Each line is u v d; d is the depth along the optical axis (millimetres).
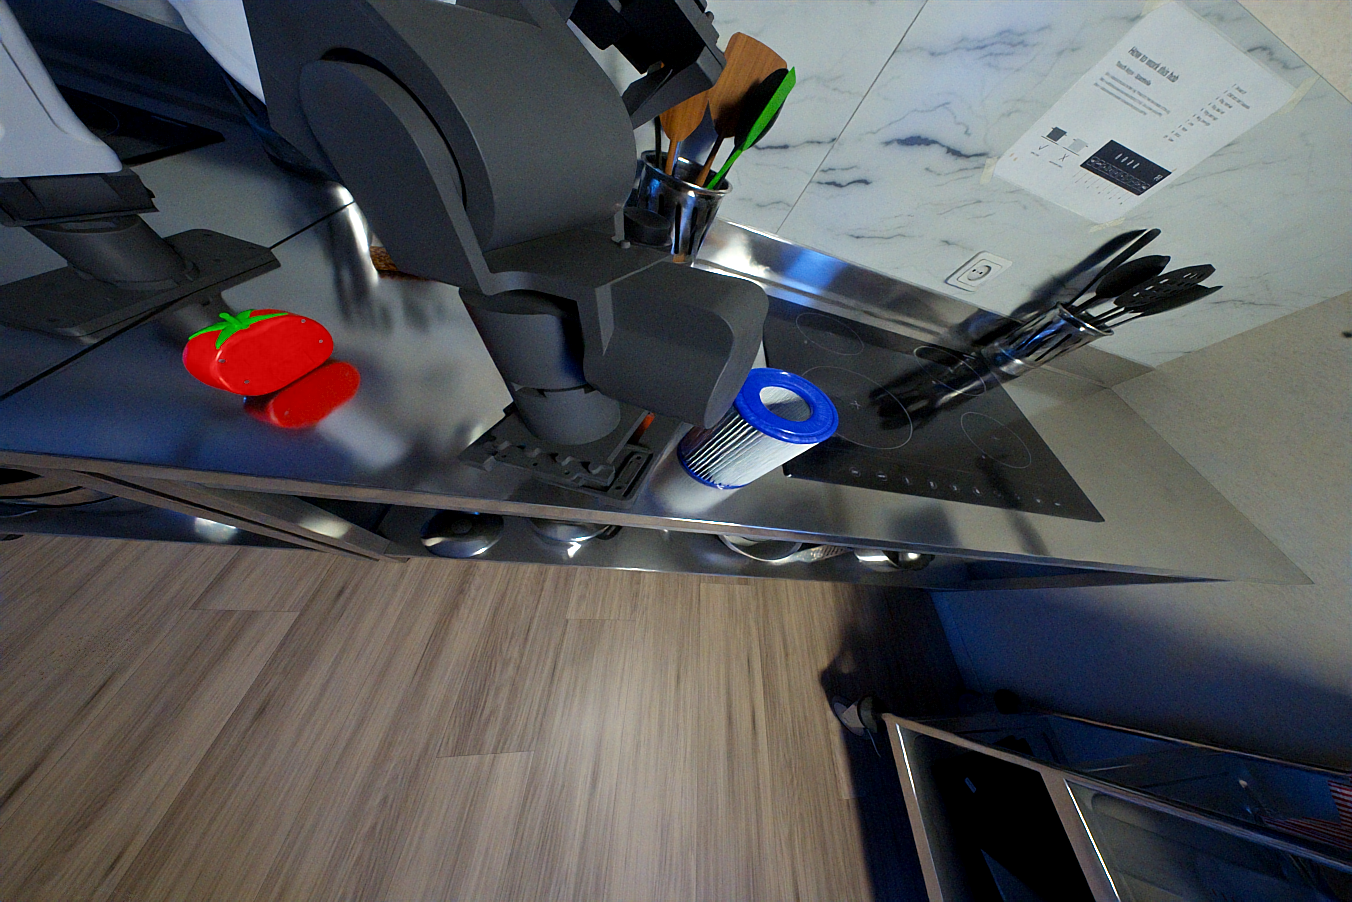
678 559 970
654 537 987
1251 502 807
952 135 538
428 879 656
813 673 1086
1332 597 697
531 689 861
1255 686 745
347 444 302
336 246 437
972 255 714
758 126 423
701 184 545
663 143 557
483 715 808
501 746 787
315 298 381
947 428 618
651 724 891
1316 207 616
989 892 711
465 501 316
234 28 79
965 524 487
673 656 997
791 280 757
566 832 741
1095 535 569
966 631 1262
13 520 634
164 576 785
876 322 815
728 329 108
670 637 1023
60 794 595
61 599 720
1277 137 530
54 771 606
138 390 279
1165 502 717
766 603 1173
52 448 242
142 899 563
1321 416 757
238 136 506
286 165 491
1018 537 505
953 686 1200
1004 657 1143
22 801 581
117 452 252
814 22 439
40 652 674
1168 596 878
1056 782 586
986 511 519
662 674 963
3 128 198
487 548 834
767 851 818
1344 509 709
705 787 851
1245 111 503
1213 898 546
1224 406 876
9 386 255
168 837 602
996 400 750
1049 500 580
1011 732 928
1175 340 911
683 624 1055
